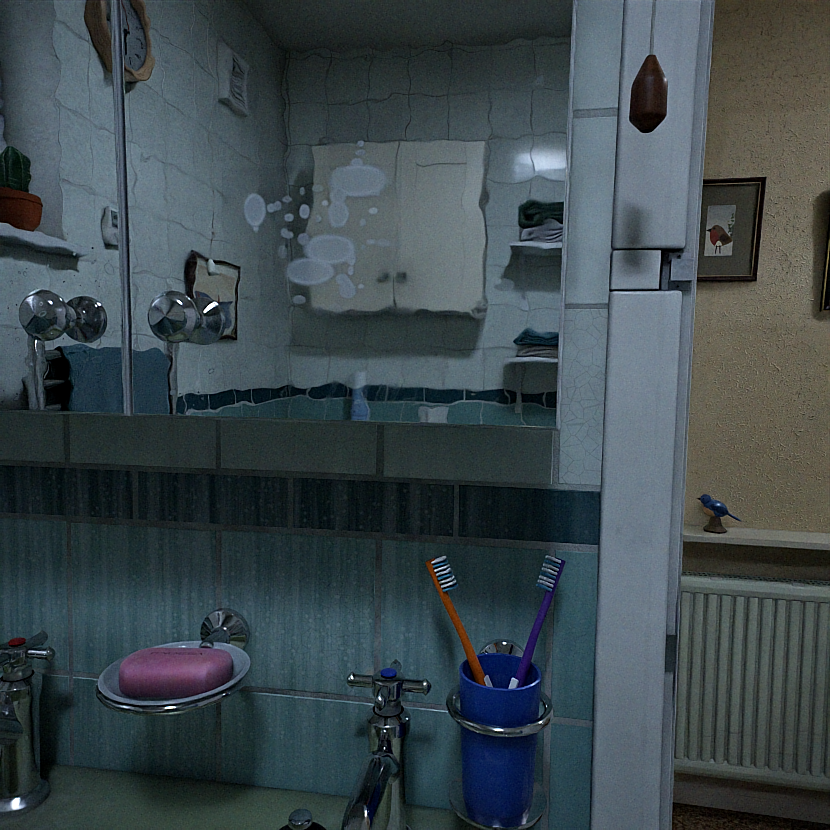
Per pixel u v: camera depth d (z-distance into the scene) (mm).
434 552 618
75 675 690
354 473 625
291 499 637
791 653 1831
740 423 1888
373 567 629
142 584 669
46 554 683
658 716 583
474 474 606
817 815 1934
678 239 549
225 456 644
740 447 1893
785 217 1828
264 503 641
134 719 682
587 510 592
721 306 1871
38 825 607
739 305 1863
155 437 654
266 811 624
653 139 546
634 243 555
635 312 559
